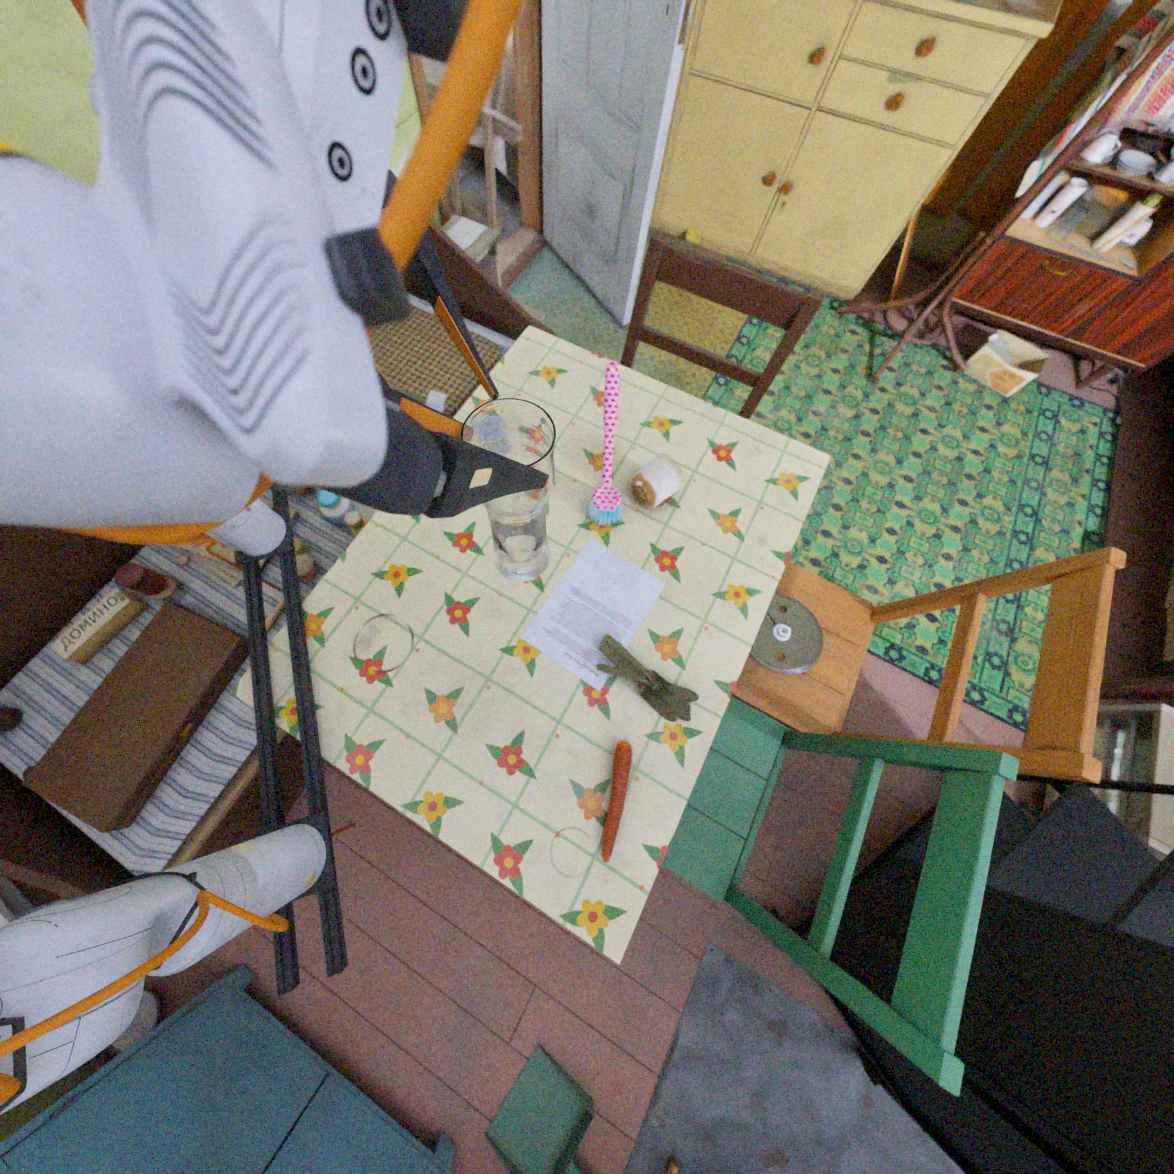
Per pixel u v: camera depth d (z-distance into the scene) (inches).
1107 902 34.33
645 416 33.71
